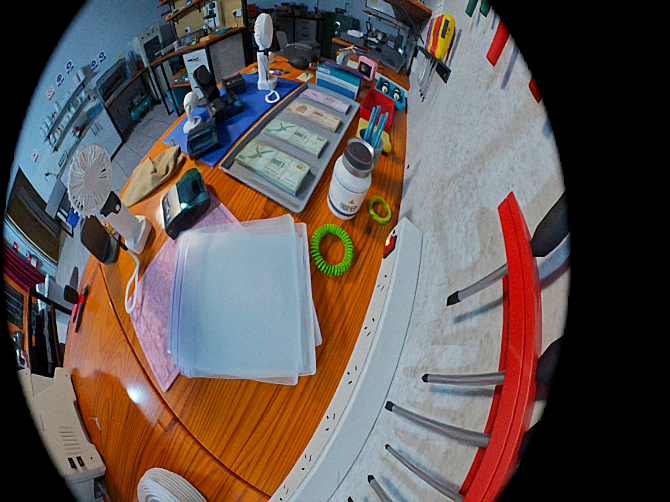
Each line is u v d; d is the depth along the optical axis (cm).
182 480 13.4
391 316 14.4
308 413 19.9
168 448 16.2
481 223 6.8
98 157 13.4
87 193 12.7
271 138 36.6
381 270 20.2
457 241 10.0
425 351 9.9
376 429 10.6
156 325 23.0
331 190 27.3
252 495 14.7
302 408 20.2
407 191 28.5
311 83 45.9
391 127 41.1
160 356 21.4
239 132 37.9
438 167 16.4
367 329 16.9
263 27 27.9
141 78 167.2
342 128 38.5
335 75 41.2
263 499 14.5
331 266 25.4
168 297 24.7
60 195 78.2
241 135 37.4
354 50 70.6
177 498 9.6
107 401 16.4
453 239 10.7
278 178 30.6
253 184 30.4
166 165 33.0
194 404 19.8
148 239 28.9
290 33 260.1
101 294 24.5
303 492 9.1
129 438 14.8
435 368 7.9
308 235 28.6
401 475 5.0
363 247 27.8
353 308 24.7
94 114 100.8
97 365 18.7
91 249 21.0
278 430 19.1
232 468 16.5
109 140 148.5
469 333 5.9
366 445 10.4
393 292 15.2
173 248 27.6
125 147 179.0
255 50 282.9
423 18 28.0
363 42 82.8
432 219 15.9
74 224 128.4
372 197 30.3
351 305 24.8
